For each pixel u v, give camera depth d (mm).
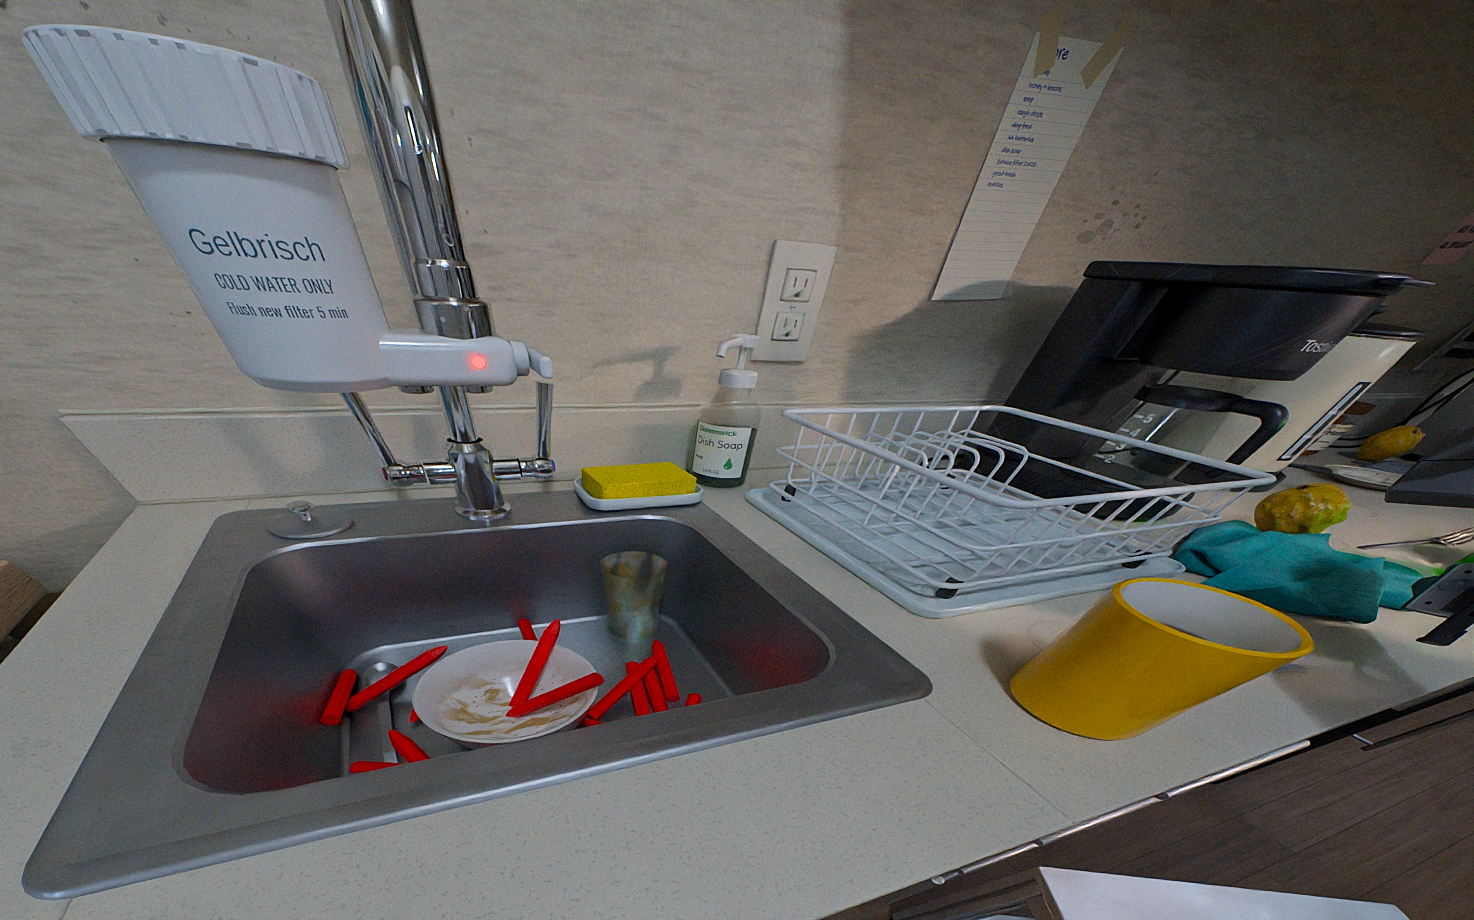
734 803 239
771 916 198
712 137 386
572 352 479
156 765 234
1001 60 401
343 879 199
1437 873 1136
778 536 484
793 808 238
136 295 360
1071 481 576
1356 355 567
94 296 354
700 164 396
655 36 336
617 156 378
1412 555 541
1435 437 862
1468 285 805
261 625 367
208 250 167
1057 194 498
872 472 663
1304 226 618
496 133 350
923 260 510
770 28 349
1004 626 378
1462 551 559
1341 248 664
